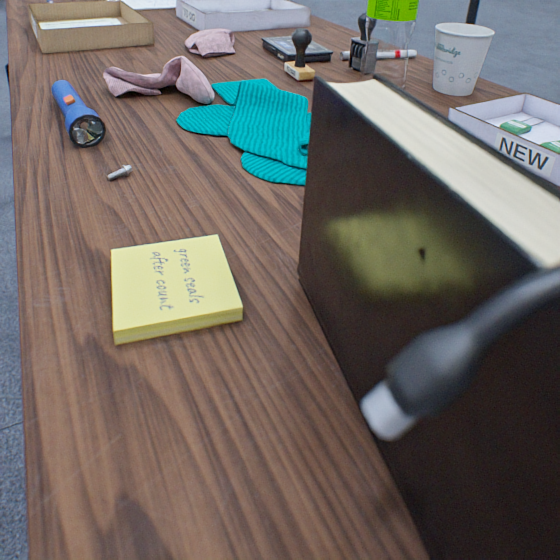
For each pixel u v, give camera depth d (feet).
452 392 0.395
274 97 2.005
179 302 1.003
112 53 2.787
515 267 0.454
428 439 0.615
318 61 2.786
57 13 3.443
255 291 1.091
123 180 1.509
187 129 1.853
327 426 0.810
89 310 1.022
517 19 17.916
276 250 1.225
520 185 0.588
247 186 1.504
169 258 1.127
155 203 1.399
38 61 2.593
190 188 1.481
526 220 0.524
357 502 0.707
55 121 1.894
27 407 0.821
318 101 0.921
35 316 1.001
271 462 0.754
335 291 0.891
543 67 12.119
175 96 2.194
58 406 0.825
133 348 0.938
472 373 0.396
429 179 0.581
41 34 2.697
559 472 0.417
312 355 0.939
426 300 0.602
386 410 0.411
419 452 0.638
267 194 1.466
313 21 3.824
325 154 0.901
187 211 1.368
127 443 0.772
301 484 0.726
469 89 2.346
